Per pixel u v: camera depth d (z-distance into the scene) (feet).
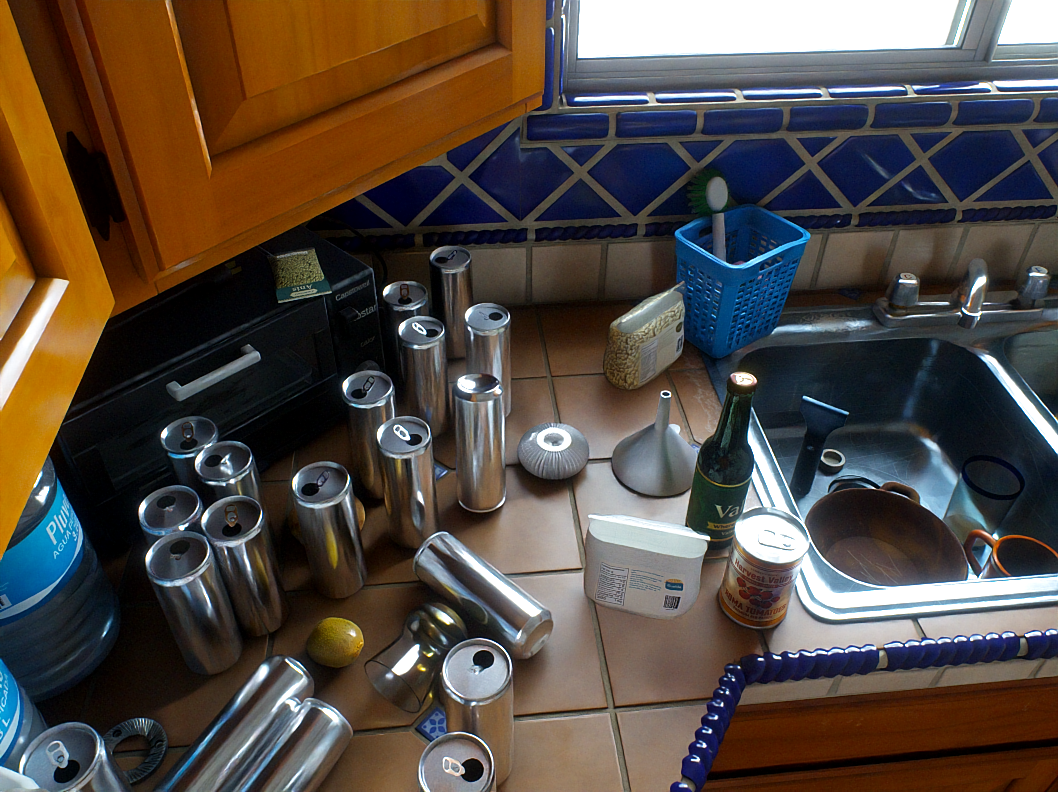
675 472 3.462
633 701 2.798
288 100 1.944
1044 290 4.288
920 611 3.050
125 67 1.604
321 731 2.523
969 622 3.035
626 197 4.115
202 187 1.837
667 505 3.434
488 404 3.123
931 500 4.190
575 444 3.521
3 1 1.372
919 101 3.963
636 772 2.623
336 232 4.087
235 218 1.936
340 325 3.459
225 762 2.456
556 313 4.409
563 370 4.064
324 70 1.962
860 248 4.438
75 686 2.820
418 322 3.492
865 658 2.929
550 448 3.490
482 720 2.296
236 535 2.657
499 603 2.858
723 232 4.002
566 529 3.337
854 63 4.016
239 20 1.747
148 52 1.626
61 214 1.534
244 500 2.764
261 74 1.838
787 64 3.987
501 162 3.938
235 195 1.910
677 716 2.761
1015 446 3.919
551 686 2.835
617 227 4.210
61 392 1.492
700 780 2.620
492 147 3.894
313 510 2.763
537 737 2.701
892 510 3.886
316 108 2.028
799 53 3.964
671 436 3.459
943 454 4.403
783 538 2.866
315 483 2.939
